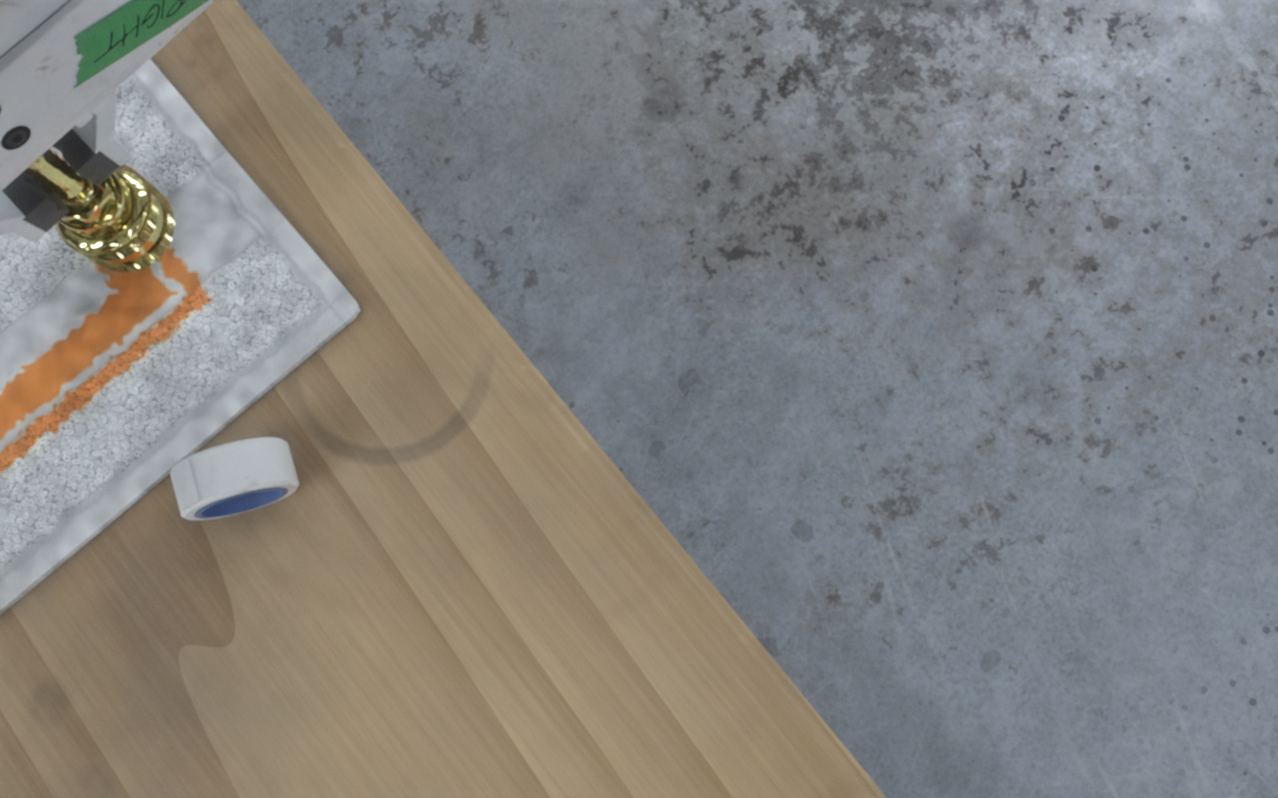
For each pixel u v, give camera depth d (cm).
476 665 39.3
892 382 131.9
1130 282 133.2
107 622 39.8
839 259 134.5
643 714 38.9
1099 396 131.1
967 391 131.5
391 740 39.0
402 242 41.9
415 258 41.8
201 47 43.4
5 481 40.4
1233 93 136.8
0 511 40.2
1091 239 134.2
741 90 138.3
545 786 38.6
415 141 138.1
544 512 40.1
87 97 31.9
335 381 41.1
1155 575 127.6
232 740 39.1
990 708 125.6
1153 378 131.3
